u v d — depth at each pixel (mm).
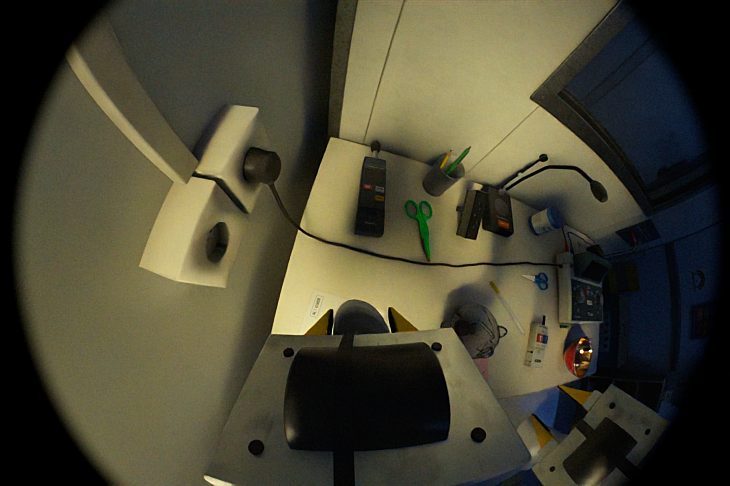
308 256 403
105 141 58
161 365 129
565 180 451
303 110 394
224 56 126
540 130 345
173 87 93
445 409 58
